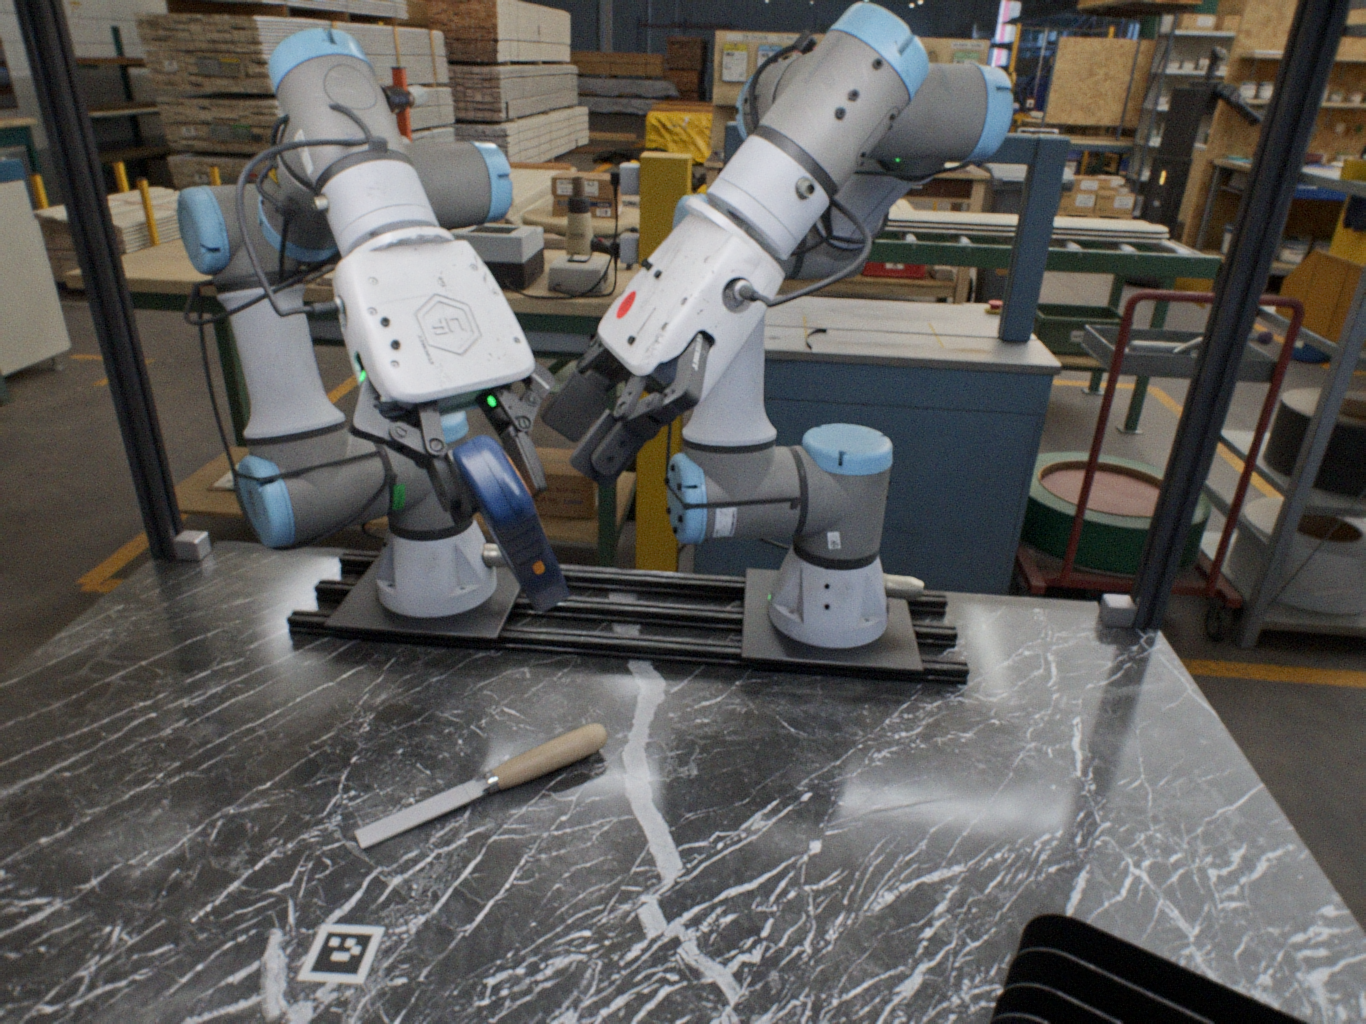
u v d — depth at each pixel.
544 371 0.621
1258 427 2.399
